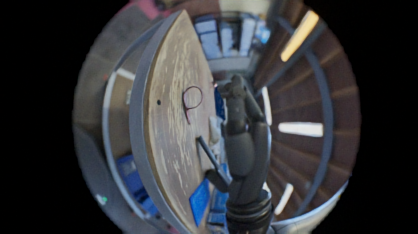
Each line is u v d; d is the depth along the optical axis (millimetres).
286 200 1095
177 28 112
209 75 578
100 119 171
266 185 2775
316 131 748
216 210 215
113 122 241
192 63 239
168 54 111
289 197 1157
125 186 190
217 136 427
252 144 67
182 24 127
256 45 2081
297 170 1253
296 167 1381
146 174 81
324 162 426
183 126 175
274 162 2749
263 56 2637
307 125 1015
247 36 1215
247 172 61
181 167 140
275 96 2608
